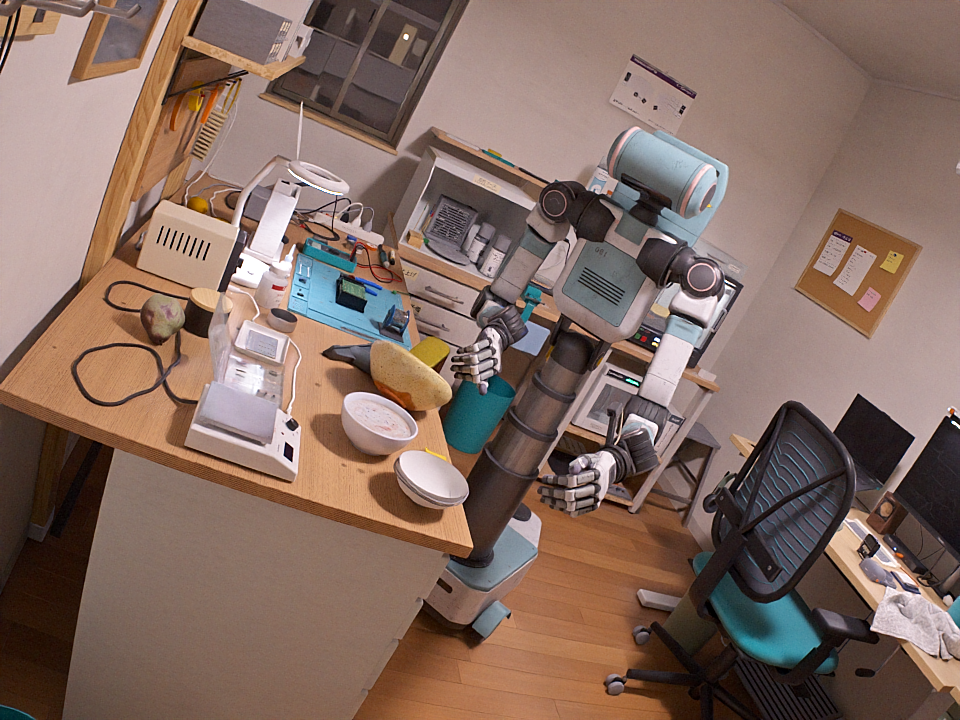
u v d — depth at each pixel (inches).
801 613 77.89
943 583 75.75
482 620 74.70
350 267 75.00
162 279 52.15
